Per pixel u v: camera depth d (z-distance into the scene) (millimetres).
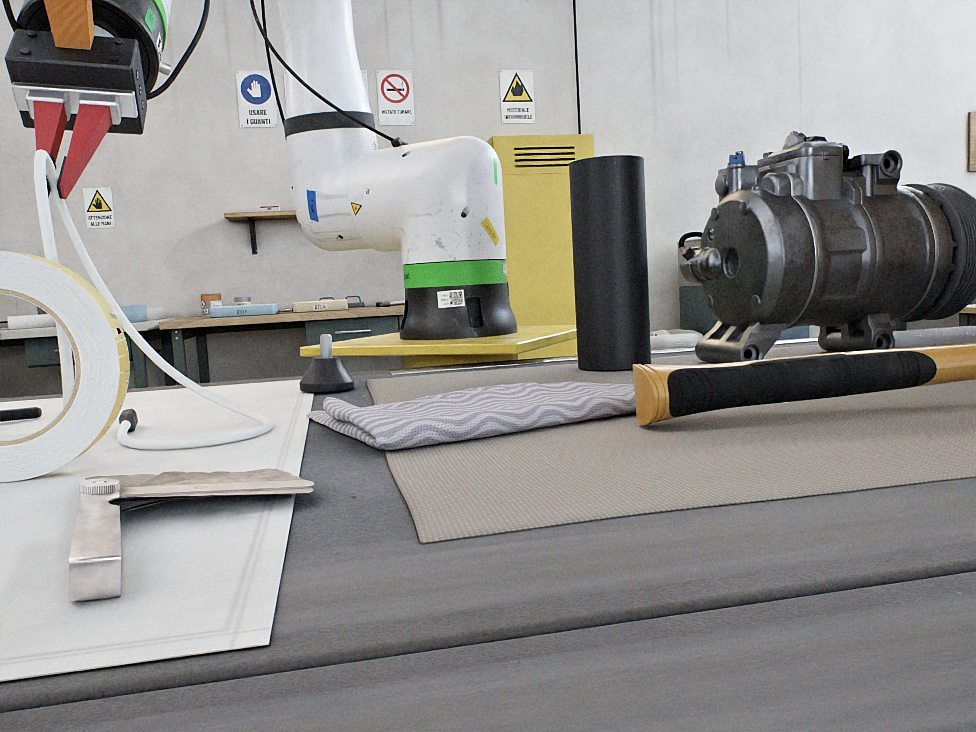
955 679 169
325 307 3749
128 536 302
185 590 242
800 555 246
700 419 476
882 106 4951
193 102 4148
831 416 463
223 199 4223
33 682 190
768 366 448
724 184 748
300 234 4320
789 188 703
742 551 252
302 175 1043
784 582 226
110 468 428
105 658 199
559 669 183
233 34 4156
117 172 4107
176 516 326
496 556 260
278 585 242
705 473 348
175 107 4133
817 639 190
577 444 424
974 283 737
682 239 783
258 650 201
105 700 180
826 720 156
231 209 4236
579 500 317
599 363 742
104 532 258
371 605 226
